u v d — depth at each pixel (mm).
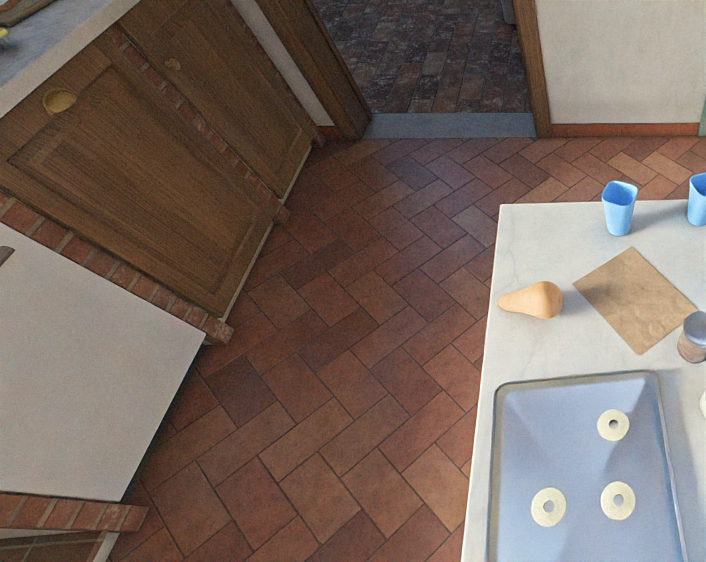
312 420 1492
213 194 1582
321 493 1368
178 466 1390
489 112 2518
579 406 656
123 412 1254
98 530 1195
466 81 2677
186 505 1330
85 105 1193
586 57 2050
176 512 1318
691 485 603
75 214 1154
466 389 1582
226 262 1628
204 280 1531
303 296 1764
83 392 1159
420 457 1444
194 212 1502
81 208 1174
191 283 1477
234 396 1524
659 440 630
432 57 2809
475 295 1811
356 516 1338
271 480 1381
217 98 1620
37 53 1090
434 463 1436
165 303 1400
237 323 1682
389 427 1493
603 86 2186
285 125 1979
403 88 2601
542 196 2155
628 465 612
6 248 981
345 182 2137
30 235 1073
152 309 1351
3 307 1010
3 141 1018
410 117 2450
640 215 887
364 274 1842
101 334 1208
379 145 2303
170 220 1415
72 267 1149
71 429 1129
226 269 1629
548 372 685
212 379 1553
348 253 1897
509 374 680
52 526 1085
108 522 1208
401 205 2071
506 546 549
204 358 1595
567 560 544
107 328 1224
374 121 2413
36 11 1195
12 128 1035
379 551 1290
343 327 1696
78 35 1168
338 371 1595
